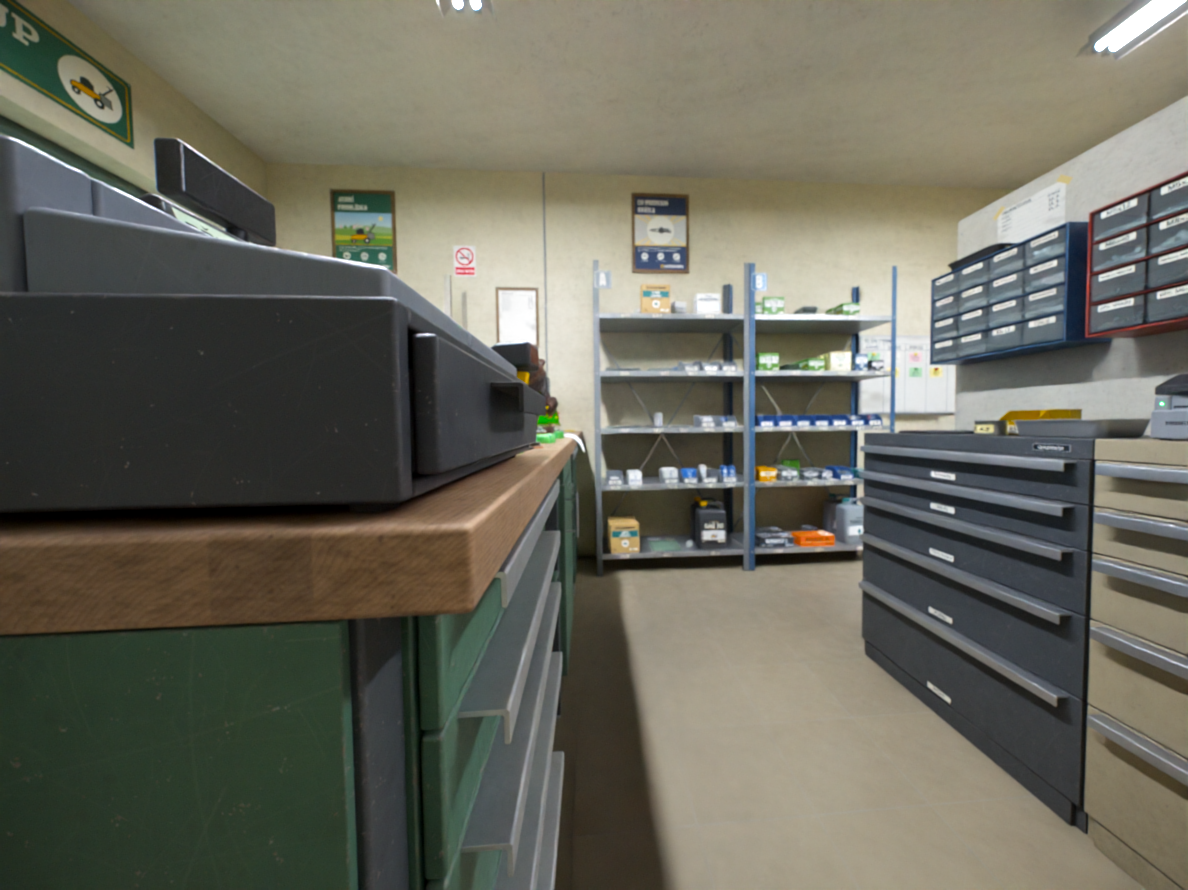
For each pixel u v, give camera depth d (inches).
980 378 60.88
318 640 7.07
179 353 7.20
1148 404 42.61
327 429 7.44
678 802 39.90
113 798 6.90
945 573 48.17
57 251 7.70
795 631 72.26
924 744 46.71
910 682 55.59
